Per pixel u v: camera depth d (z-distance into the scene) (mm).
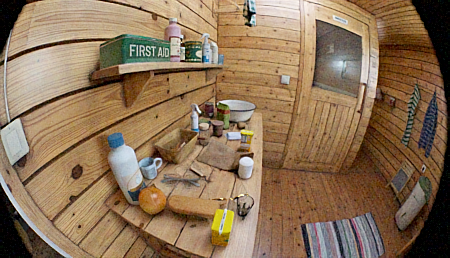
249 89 1378
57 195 165
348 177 1291
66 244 118
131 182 333
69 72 202
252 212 377
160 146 611
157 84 593
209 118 1115
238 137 805
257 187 476
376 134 1460
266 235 845
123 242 384
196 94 1029
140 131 531
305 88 1210
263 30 1116
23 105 76
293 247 700
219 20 1181
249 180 511
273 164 1615
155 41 333
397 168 773
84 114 277
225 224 248
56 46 135
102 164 350
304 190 1249
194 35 827
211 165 589
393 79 926
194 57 661
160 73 619
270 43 1148
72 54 194
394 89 938
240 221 348
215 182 501
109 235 322
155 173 498
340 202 982
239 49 1253
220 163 598
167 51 402
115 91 380
